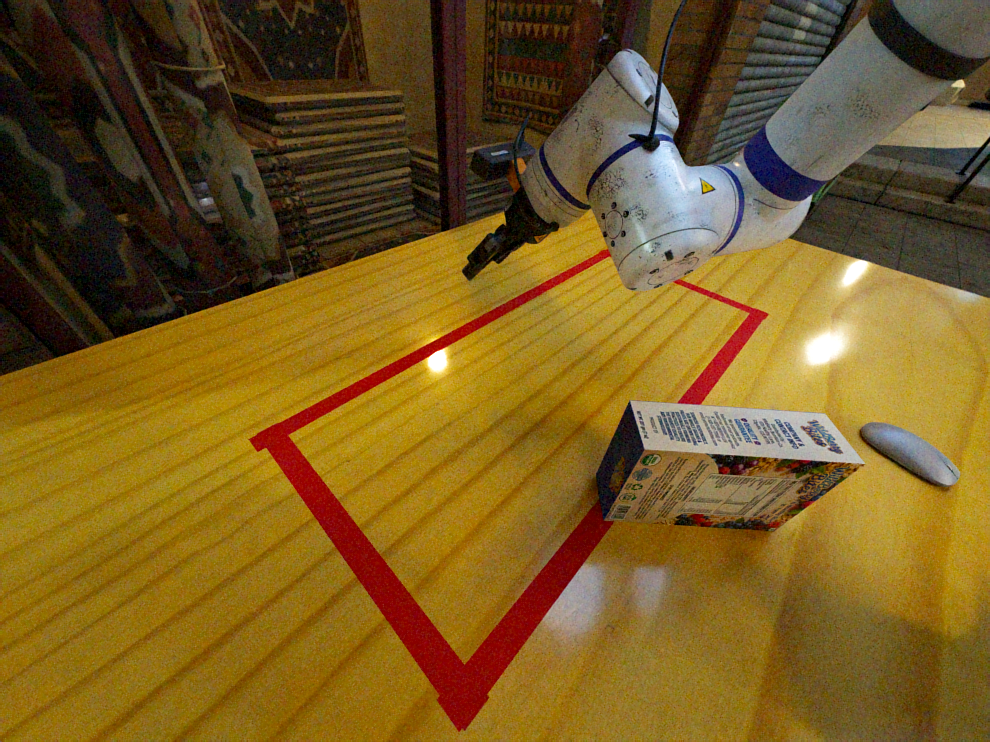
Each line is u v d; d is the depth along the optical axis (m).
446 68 0.943
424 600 0.349
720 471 0.340
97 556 0.360
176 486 0.417
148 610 0.331
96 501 0.399
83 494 0.404
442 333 0.653
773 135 0.350
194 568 0.357
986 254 3.403
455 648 0.324
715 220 0.373
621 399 0.560
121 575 0.349
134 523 0.385
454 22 0.904
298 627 0.328
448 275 0.805
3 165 0.786
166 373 0.542
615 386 0.580
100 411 0.485
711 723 0.298
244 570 0.359
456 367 0.590
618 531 0.410
